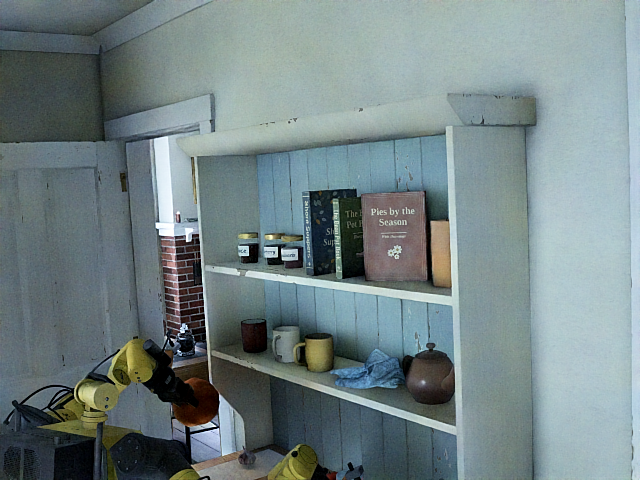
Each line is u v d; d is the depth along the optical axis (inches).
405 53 72.99
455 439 71.62
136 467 58.59
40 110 131.33
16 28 123.70
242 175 94.49
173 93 114.25
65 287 127.84
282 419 96.64
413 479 77.10
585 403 60.17
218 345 93.23
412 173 72.89
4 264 120.90
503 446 62.19
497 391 61.34
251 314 96.16
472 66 66.34
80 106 135.88
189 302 275.55
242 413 95.86
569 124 58.91
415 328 74.70
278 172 91.77
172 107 113.40
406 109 58.20
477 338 59.43
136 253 137.38
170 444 62.16
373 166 77.44
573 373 60.86
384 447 80.42
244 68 97.08
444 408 64.40
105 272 132.37
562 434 62.28
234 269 85.80
